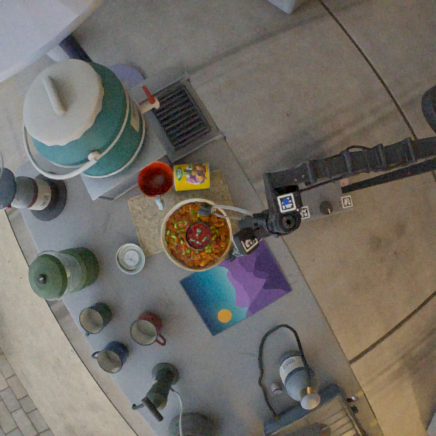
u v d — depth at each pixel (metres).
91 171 0.637
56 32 0.539
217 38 1.674
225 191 0.892
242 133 1.650
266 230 0.661
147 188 0.859
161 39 1.675
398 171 0.925
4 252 1.627
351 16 1.684
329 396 0.807
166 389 0.753
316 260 1.623
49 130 0.465
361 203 1.635
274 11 1.683
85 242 0.891
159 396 0.701
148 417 0.868
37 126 0.465
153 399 0.692
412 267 1.619
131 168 0.748
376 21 1.683
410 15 1.687
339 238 1.627
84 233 0.892
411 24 1.684
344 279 1.619
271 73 1.664
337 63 1.668
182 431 0.758
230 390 0.872
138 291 0.885
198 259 0.828
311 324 0.880
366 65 1.668
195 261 0.829
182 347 0.878
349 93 1.660
